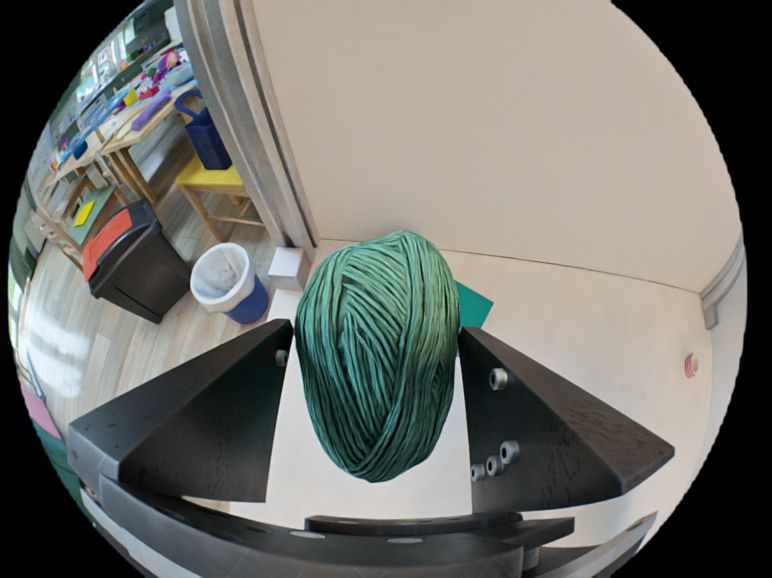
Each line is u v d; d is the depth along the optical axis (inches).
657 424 9.14
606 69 4.64
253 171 9.20
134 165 50.46
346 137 9.23
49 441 17.28
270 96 7.46
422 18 5.18
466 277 13.62
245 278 37.18
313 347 4.09
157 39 96.99
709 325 10.34
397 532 2.15
